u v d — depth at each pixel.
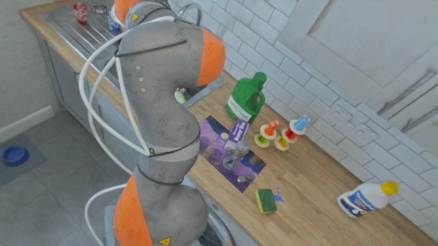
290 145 1.295
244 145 0.987
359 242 1.093
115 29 1.414
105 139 1.714
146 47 0.458
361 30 0.657
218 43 0.524
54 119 1.987
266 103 1.418
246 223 1.004
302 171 1.223
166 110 0.513
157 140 0.535
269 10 1.122
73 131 1.974
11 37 1.375
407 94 0.622
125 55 0.457
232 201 1.040
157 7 0.623
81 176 1.803
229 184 1.079
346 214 1.154
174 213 0.611
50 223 1.596
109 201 1.761
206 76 0.527
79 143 1.934
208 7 1.320
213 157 1.130
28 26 1.403
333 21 0.688
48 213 1.623
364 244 1.094
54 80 1.708
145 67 0.466
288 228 1.040
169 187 0.578
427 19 0.565
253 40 1.254
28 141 1.836
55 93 1.866
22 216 1.577
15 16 1.319
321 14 0.697
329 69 0.756
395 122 0.716
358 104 1.094
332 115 1.179
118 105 1.149
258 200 1.057
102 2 1.530
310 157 1.286
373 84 0.700
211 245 1.454
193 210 0.637
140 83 0.477
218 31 1.361
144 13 0.611
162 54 0.465
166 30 0.470
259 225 1.014
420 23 0.576
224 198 1.037
